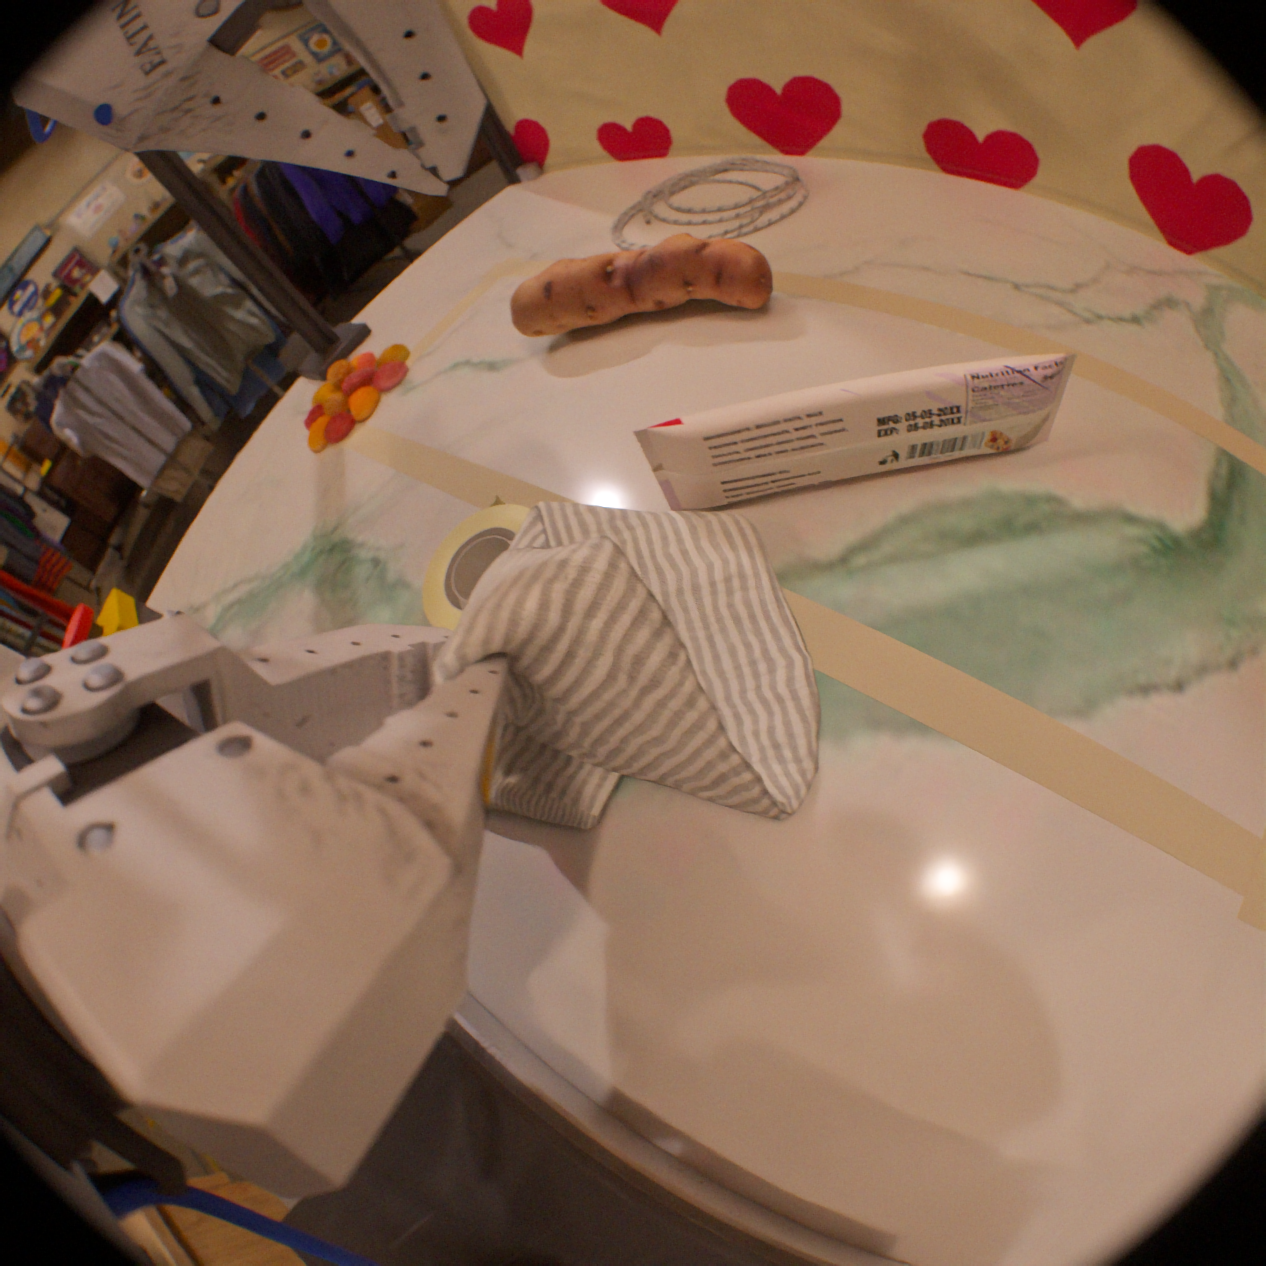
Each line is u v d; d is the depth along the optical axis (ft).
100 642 0.166
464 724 0.257
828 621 0.521
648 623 0.351
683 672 0.364
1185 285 0.485
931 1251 0.187
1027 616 0.445
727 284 0.691
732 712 0.504
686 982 0.421
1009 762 0.401
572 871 0.503
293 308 1.092
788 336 0.707
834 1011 0.366
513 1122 0.277
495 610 0.330
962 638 0.464
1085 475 0.470
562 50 0.929
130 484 11.857
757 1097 0.348
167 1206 0.542
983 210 0.712
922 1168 0.254
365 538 0.837
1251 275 0.384
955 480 0.531
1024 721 0.410
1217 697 0.319
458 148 0.244
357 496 0.902
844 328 0.680
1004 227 0.676
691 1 0.664
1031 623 0.441
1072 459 0.483
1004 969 0.325
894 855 0.410
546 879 0.508
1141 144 0.389
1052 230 0.637
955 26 0.441
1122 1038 0.234
